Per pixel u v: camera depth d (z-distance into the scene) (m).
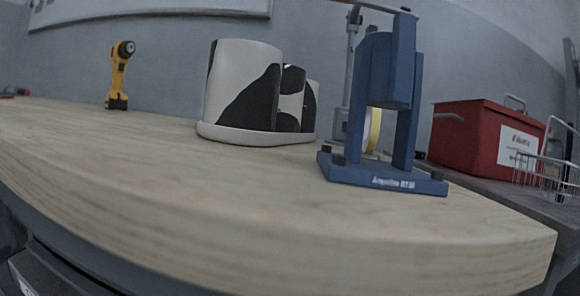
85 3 0.732
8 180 0.120
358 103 0.217
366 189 0.184
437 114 0.482
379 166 0.227
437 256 0.100
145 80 0.751
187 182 0.134
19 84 0.812
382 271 0.102
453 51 0.671
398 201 0.160
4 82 0.790
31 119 0.222
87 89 0.772
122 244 0.111
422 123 0.698
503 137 0.360
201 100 0.742
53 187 0.113
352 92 0.241
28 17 0.782
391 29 0.684
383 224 0.114
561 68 0.604
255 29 0.715
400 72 0.185
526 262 0.095
